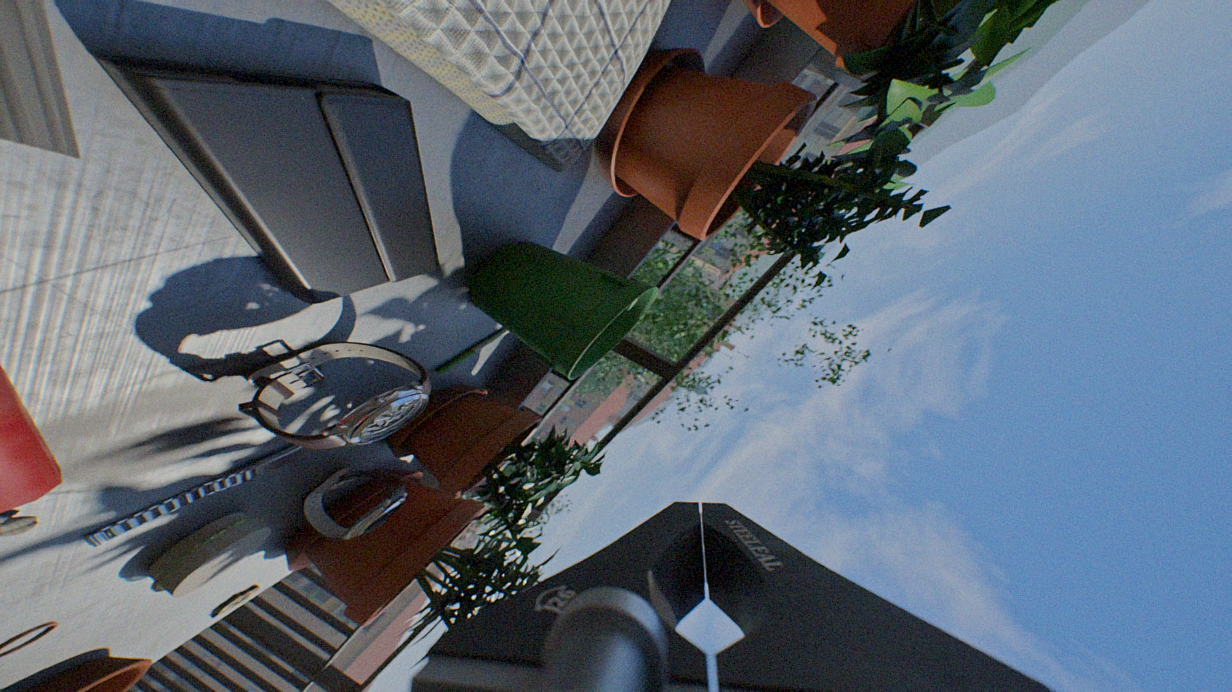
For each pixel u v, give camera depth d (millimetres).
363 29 106
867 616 54
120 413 132
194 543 214
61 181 84
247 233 115
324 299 152
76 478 137
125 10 74
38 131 70
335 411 240
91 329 108
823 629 51
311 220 123
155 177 95
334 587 330
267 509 264
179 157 94
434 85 134
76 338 107
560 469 332
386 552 334
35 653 189
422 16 95
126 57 78
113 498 157
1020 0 251
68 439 125
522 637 50
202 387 150
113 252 100
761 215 246
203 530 219
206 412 161
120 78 76
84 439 129
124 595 210
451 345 301
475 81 121
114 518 165
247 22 88
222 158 94
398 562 327
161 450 157
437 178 166
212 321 134
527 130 161
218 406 163
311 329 173
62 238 91
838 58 245
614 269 403
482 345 340
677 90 211
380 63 116
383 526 351
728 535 87
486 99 142
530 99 141
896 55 224
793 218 259
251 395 174
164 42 81
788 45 327
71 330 105
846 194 244
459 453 311
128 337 117
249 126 93
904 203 209
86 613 197
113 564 185
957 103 205
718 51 286
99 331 110
